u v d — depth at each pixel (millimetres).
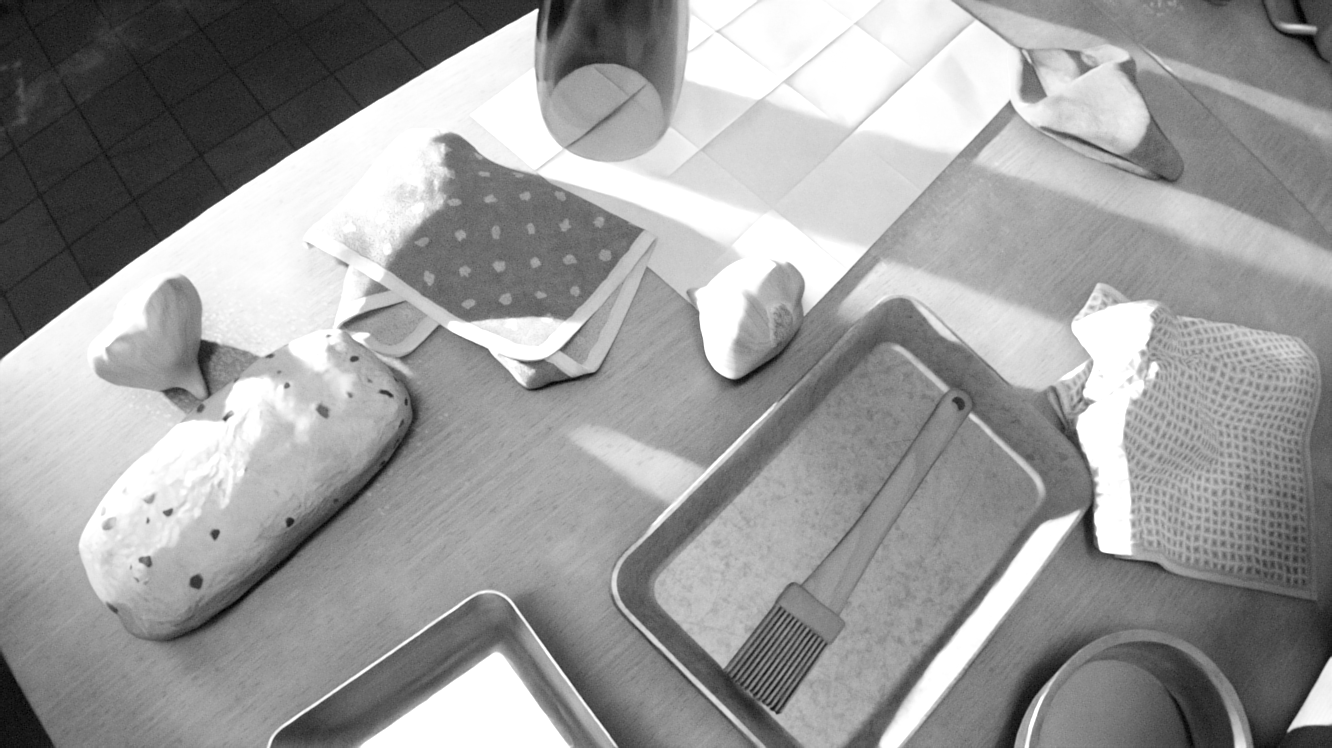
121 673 390
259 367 410
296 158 502
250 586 406
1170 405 447
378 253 460
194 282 467
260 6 1649
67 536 410
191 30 1615
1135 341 452
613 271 488
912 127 553
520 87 533
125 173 1485
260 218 485
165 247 473
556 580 431
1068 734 406
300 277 475
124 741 379
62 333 448
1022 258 527
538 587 429
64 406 434
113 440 431
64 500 417
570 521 443
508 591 427
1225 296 537
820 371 459
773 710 407
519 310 467
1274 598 464
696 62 553
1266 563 468
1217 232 556
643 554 420
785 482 460
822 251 511
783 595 426
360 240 461
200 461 387
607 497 449
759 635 419
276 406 399
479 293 468
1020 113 559
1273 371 487
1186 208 559
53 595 399
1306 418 497
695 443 464
